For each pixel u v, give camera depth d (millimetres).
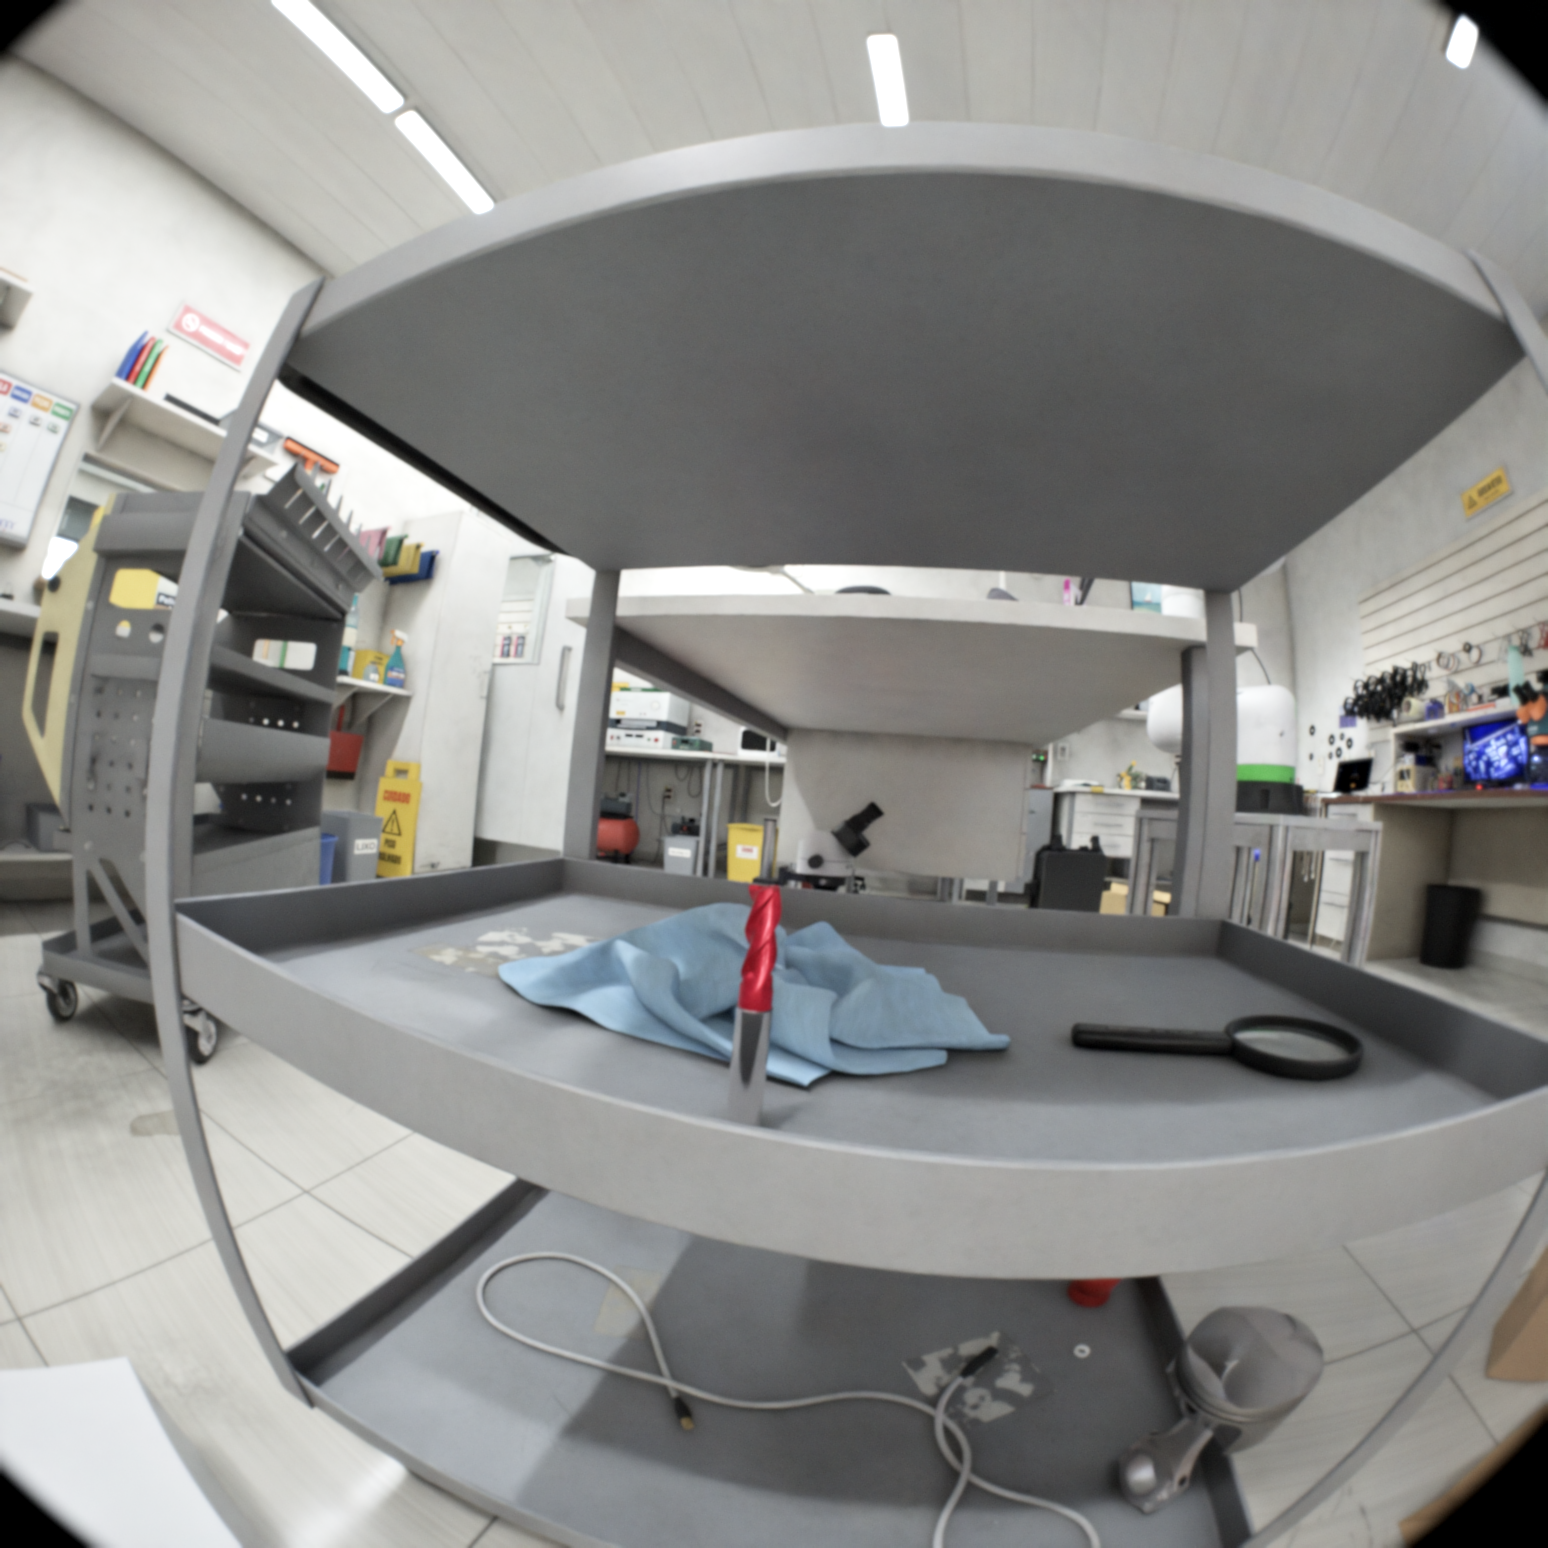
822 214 165
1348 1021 235
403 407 296
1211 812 443
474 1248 411
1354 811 1967
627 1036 257
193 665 744
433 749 2519
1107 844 3108
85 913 656
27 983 660
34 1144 327
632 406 308
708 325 237
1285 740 844
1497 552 1303
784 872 1472
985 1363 300
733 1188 128
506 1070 146
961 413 286
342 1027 163
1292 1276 382
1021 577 3899
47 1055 510
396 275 194
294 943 288
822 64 978
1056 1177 110
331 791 2379
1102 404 250
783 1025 244
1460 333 95
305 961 272
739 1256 459
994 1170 114
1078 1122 185
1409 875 1738
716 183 154
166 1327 223
